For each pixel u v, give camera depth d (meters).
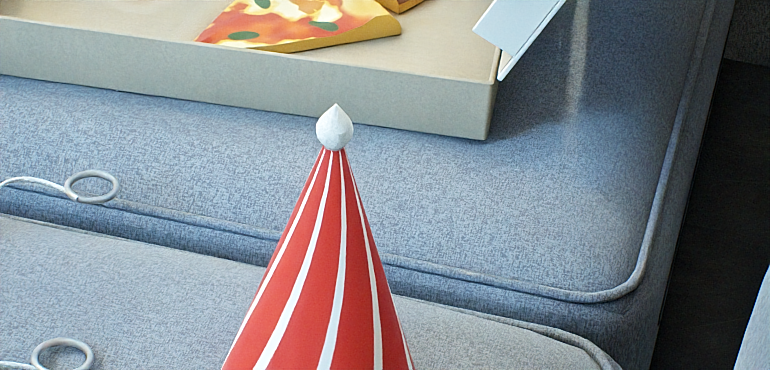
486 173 1.118
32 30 1.142
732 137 1.440
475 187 1.106
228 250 1.088
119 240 1.055
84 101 1.146
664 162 1.170
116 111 1.140
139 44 1.136
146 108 1.144
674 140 1.189
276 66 1.130
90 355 0.951
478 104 1.123
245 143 1.121
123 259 1.025
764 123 1.458
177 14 1.229
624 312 1.062
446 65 1.198
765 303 0.784
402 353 0.900
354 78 1.126
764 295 0.796
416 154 1.125
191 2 1.242
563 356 1.002
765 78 1.512
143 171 1.108
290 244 0.866
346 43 1.212
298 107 1.142
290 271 0.867
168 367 0.955
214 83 1.142
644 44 1.252
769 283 0.798
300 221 0.860
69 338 0.961
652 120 1.189
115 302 0.993
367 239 0.868
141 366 0.954
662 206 1.135
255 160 1.112
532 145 1.144
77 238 1.050
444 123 1.133
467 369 0.969
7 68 1.159
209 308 0.994
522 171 1.123
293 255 0.865
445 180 1.110
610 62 1.224
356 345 0.874
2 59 1.156
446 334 0.990
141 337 0.972
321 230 0.856
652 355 1.226
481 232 1.082
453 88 1.119
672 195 1.148
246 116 1.144
